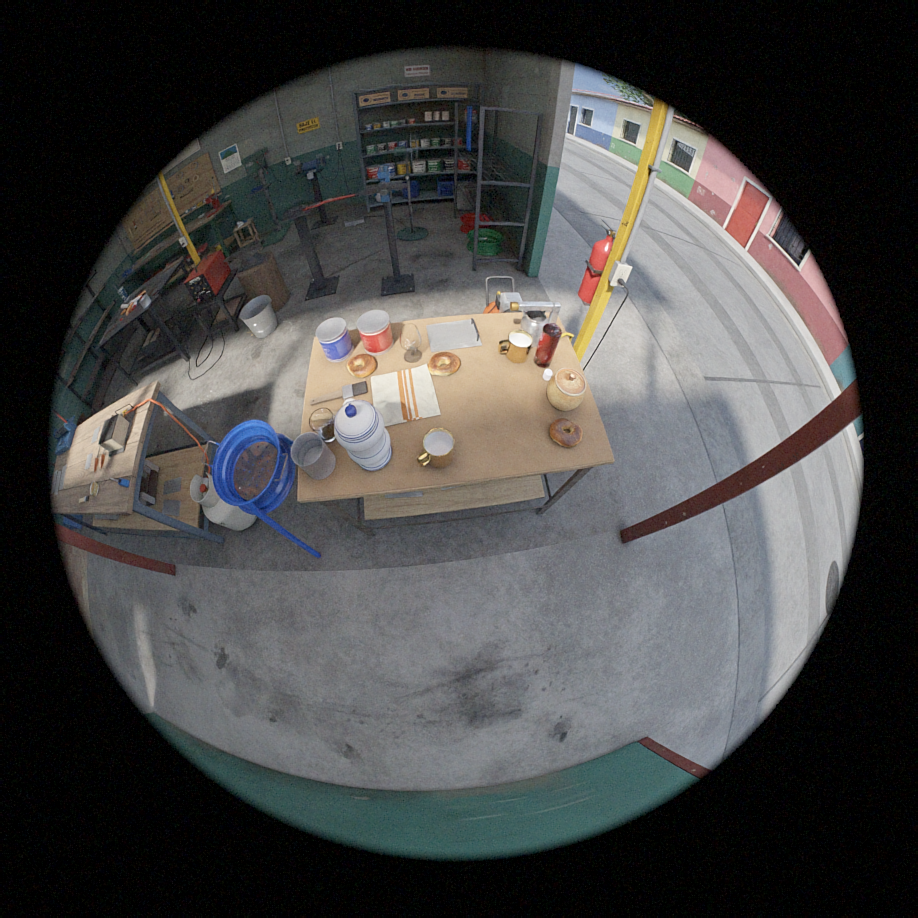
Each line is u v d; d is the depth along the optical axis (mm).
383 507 1487
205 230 2652
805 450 433
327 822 530
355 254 2697
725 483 815
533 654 1387
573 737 1141
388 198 1584
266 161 2102
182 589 1412
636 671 1291
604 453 937
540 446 944
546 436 957
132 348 2456
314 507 1695
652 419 1942
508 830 545
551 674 1333
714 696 1091
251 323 2037
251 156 1708
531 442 949
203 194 2051
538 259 2325
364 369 1020
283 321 2311
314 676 1300
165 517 1065
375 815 684
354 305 2345
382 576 1557
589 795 684
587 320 1328
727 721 936
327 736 1130
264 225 3089
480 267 2552
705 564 1525
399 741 1157
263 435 1173
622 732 1112
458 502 1500
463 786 1009
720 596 1420
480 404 999
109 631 1062
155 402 1009
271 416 1932
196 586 1438
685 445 1866
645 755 852
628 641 1379
